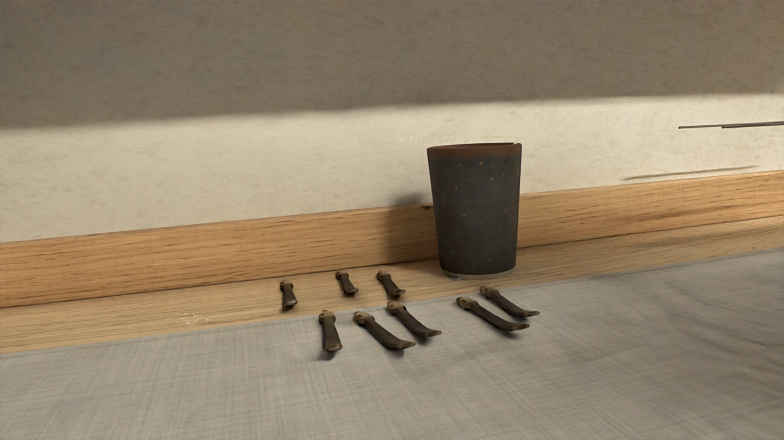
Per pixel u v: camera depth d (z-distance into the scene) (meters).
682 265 0.428
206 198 0.468
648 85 0.562
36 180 0.432
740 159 0.606
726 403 0.221
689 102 0.577
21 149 0.426
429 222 0.502
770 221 0.583
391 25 0.487
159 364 0.296
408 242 0.500
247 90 0.464
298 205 0.488
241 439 0.218
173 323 0.370
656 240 0.528
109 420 0.237
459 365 0.276
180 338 0.334
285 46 0.467
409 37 0.492
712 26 0.572
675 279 0.393
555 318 0.332
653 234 0.555
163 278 0.450
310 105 0.479
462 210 0.419
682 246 0.498
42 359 0.309
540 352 0.285
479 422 0.221
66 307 0.418
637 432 0.206
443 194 0.427
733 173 0.606
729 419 0.209
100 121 0.438
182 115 0.453
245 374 0.279
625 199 0.552
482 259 0.425
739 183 0.587
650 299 0.354
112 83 0.436
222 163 0.467
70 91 0.429
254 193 0.477
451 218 0.426
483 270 0.427
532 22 0.520
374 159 0.500
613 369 0.260
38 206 0.435
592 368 0.262
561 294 0.377
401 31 0.490
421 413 0.231
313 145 0.484
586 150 0.553
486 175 0.410
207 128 0.460
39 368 0.297
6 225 0.430
